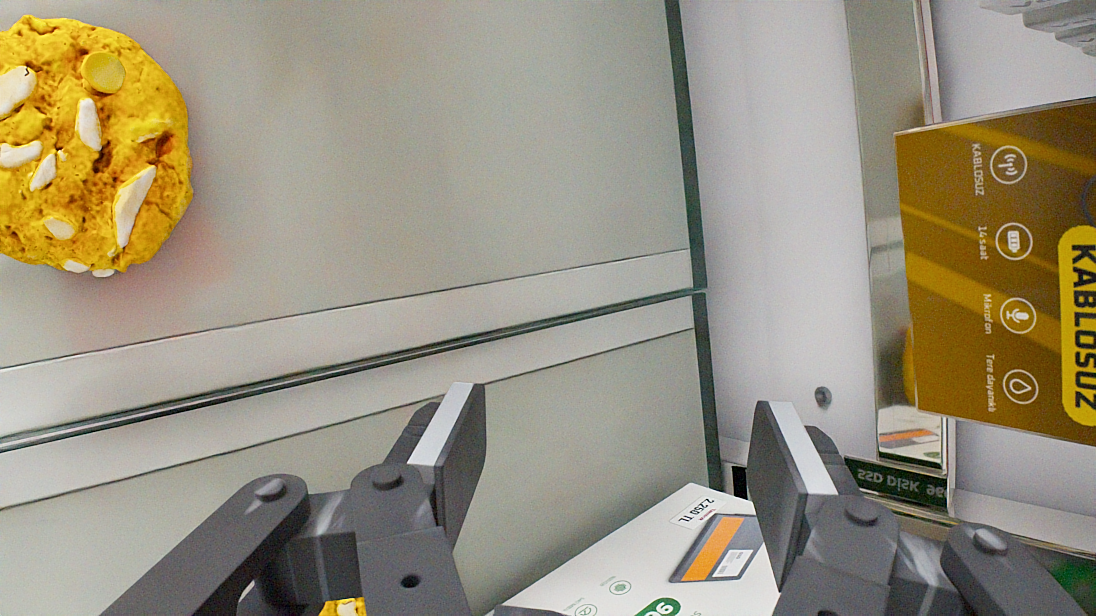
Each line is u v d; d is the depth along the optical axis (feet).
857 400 0.897
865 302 0.863
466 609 0.242
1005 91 0.666
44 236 0.470
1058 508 0.687
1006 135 0.381
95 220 0.491
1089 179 0.342
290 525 0.325
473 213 0.756
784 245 0.955
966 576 0.276
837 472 0.382
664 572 0.736
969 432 0.769
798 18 0.864
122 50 0.494
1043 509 0.688
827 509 0.322
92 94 0.480
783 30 0.887
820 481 0.351
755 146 0.966
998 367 0.423
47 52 0.457
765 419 0.428
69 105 0.467
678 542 0.788
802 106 0.888
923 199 0.445
